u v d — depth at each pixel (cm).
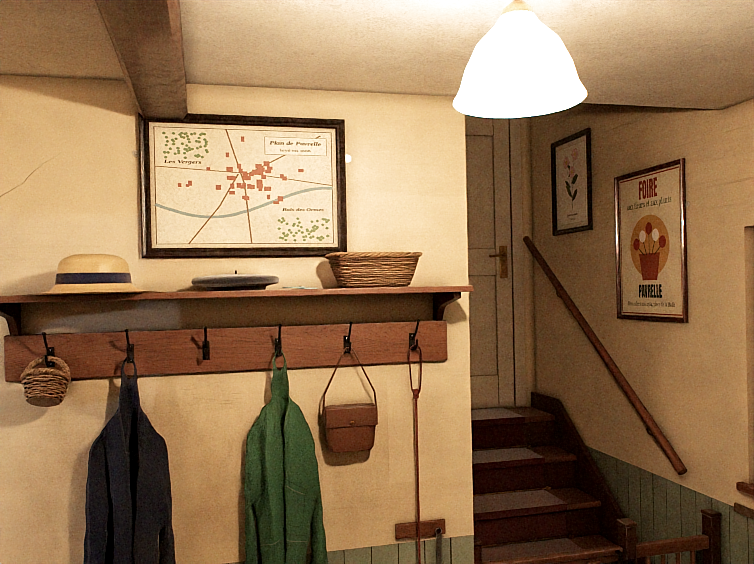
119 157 213.6
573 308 363.7
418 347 231.5
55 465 209.1
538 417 393.9
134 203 214.7
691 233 285.6
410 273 216.3
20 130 206.9
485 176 418.5
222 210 220.6
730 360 265.7
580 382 374.9
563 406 393.7
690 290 287.0
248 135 222.6
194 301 219.0
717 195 270.5
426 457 237.6
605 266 348.5
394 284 215.3
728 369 266.8
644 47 193.9
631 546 262.4
